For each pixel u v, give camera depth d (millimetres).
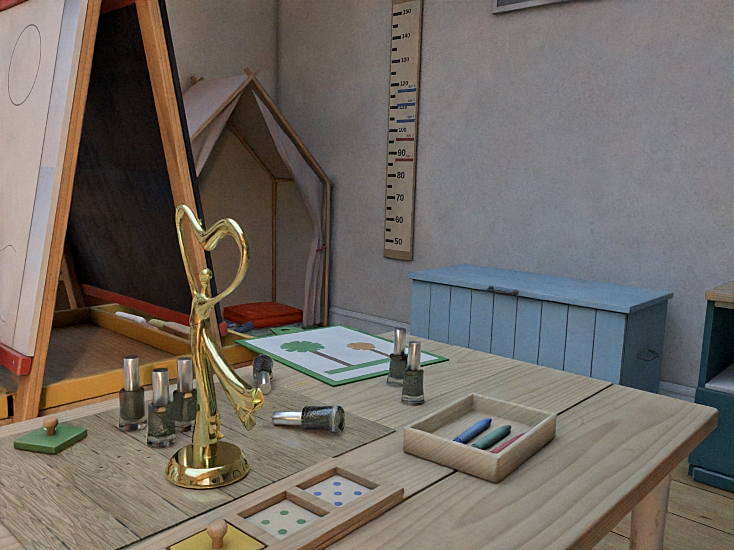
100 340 1217
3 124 931
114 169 1094
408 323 2925
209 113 2632
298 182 2997
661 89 2096
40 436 656
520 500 575
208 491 571
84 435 675
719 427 1668
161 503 548
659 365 2081
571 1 2272
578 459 664
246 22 3196
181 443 670
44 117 833
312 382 886
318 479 585
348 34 3009
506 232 2535
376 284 3037
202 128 2564
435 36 2677
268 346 1053
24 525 509
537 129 2405
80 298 1347
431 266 2804
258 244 3395
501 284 2092
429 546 499
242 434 697
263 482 590
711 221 2032
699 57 2012
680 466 1805
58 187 800
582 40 2258
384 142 2921
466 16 2567
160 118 917
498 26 2475
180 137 916
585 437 722
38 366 810
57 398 870
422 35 2722
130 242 1132
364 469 627
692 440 748
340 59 3059
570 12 2278
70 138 804
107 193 1138
